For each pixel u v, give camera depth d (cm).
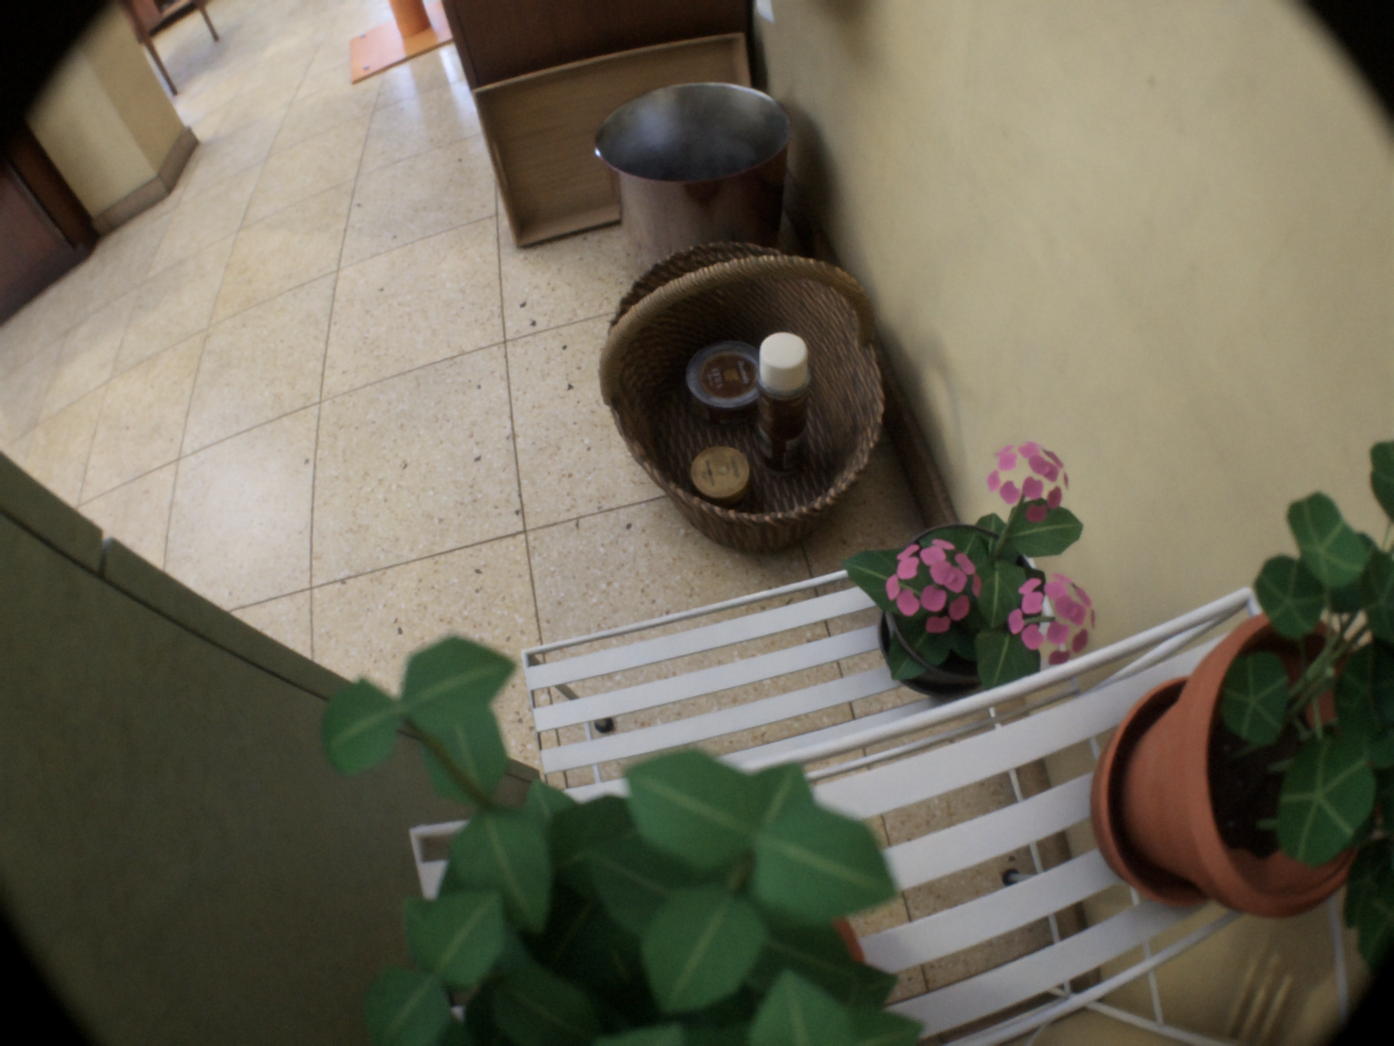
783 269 65.5
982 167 50.5
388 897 32.0
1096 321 42.6
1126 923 22.4
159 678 20.0
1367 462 21.7
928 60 51.3
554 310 107.7
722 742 78.9
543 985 11.2
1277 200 22.7
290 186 136.3
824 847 8.4
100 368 119.1
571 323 106.3
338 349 109.3
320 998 22.3
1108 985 21.5
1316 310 22.7
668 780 9.0
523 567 89.6
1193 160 27.5
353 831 31.1
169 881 16.8
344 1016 23.3
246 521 96.4
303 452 100.7
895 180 68.6
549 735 80.5
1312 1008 24.0
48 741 13.4
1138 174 32.6
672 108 92.7
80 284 138.8
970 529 45.3
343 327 111.5
